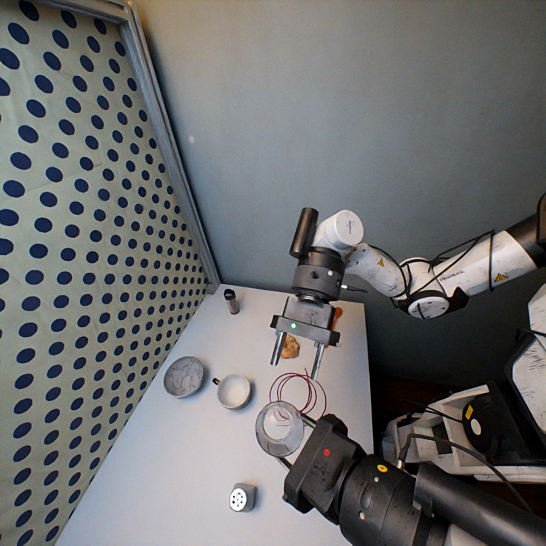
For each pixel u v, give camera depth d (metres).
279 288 0.984
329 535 0.377
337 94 0.456
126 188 0.499
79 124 0.369
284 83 0.465
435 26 0.338
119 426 0.536
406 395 1.234
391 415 1.028
